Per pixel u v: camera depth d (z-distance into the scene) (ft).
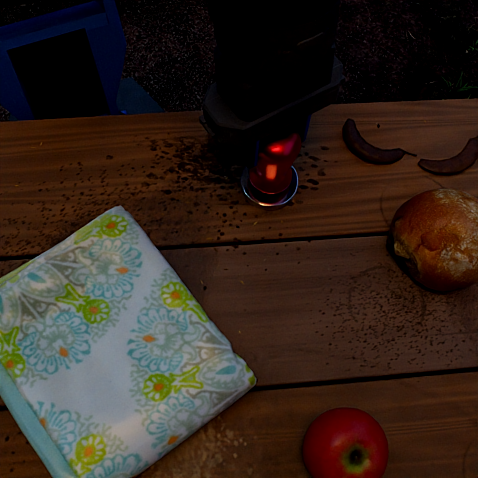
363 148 2.067
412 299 1.912
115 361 1.660
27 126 2.075
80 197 1.986
